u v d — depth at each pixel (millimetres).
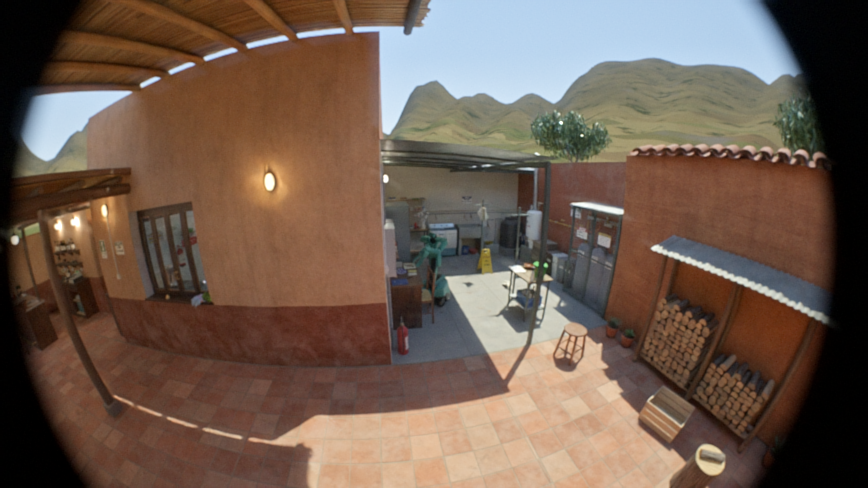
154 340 2542
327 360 2984
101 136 1691
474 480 1542
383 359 3085
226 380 2440
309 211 2543
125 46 770
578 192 5086
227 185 2324
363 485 1498
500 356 3194
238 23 1448
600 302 3862
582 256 4521
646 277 2855
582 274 4562
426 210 7444
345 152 2461
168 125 1989
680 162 2141
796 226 666
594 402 2136
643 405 1860
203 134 2129
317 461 1672
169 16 788
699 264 1654
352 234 2667
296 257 2633
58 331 1651
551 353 3123
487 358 3179
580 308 4219
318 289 2752
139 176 2031
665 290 2497
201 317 2602
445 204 7725
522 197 7686
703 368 1485
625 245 3282
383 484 1523
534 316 3272
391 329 3408
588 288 4322
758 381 844
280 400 2331
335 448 1843
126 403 1428
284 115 2265
